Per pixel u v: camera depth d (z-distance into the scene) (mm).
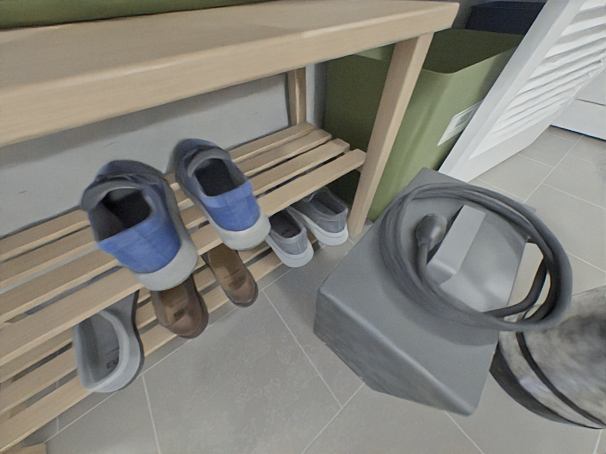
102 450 353
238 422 369
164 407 385
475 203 280
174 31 175
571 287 177
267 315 483
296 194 363
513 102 465
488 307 197
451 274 195
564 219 631
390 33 201
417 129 395
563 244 576
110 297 256
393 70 288
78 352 337
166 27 192
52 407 337
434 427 356
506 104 435
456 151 514
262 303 501
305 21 185
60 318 242
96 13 236
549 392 307
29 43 162
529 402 343
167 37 158
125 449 352
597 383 252
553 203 674
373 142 377
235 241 277
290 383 402
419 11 207
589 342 255
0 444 312
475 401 155
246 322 475
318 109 612
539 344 311
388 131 343
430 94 348
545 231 218
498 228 253
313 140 478
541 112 633
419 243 215
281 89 502
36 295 261
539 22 328
